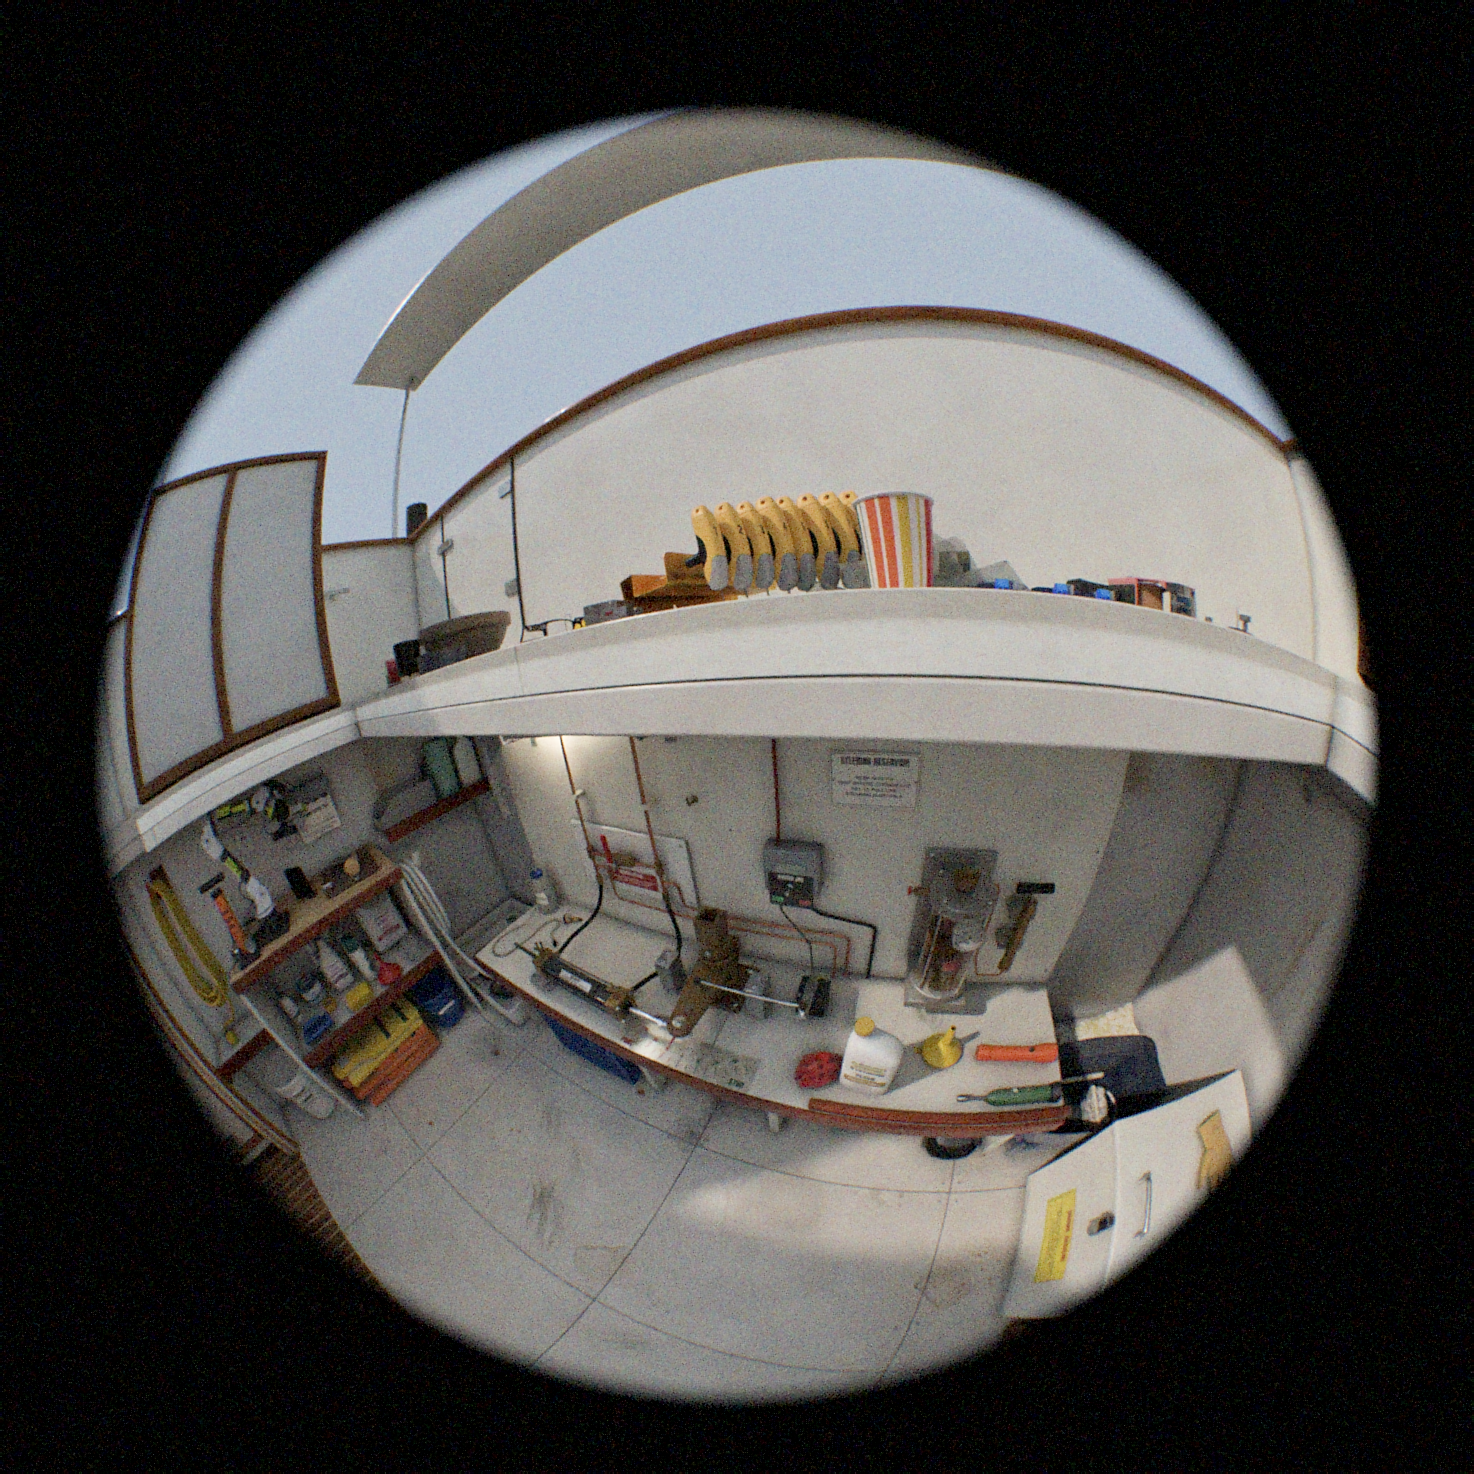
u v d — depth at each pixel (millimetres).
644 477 860
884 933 791
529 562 1100
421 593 1435
